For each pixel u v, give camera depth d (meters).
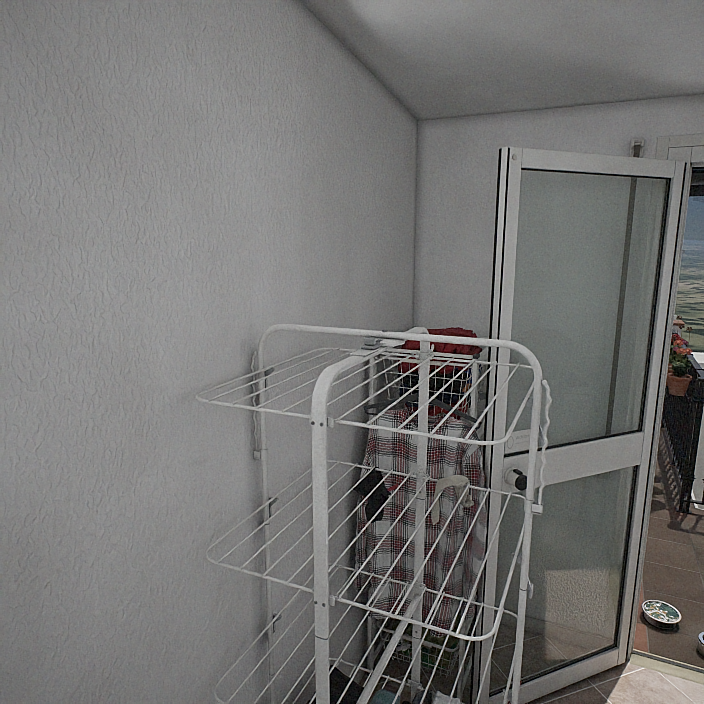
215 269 1.228
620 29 1.513
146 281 1.047
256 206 1.348
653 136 2.010
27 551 0.871
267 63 1.338
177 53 1.068
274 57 1.363
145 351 1.060
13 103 0.790
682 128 1.969
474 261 2.373
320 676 1.061
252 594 1.486
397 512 2.006
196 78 1.122
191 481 1.217
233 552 1.388
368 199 1.959
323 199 1.656
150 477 1.102
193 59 1.109
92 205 0.924
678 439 4.331
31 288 0.839
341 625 2.075
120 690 1.078
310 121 1.547
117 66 0.945
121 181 0.974
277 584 1.605
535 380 1.093
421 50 1.699
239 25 1.230
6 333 0.810
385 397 2.294
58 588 0.929
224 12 1.181
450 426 1.872
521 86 1.937
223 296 1.262
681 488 3.704
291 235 1.508
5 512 0.832
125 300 1.005
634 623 2.399
